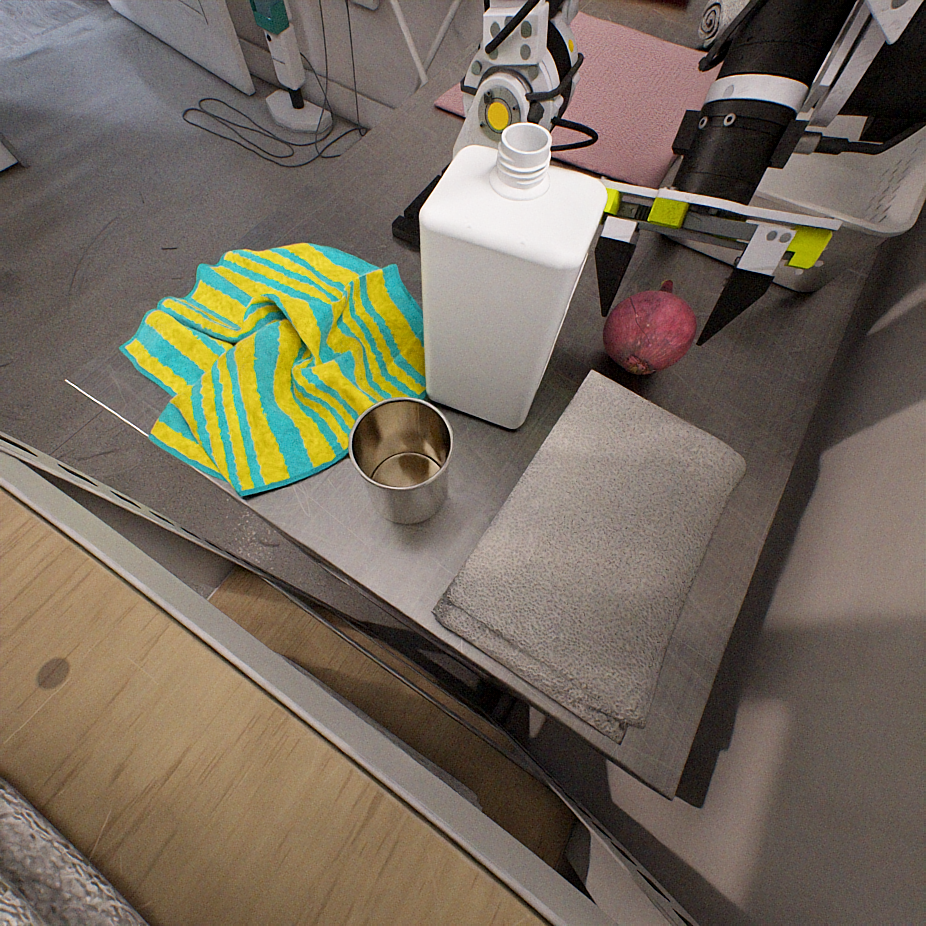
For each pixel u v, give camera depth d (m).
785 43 0.264
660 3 0.680
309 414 0.385
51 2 2.257
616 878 0.292
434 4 1.493
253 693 0.118
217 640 0.126
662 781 0.287
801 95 0.277
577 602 0.311
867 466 0.328
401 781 0.116
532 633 0.300
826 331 0.440
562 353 0.422
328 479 0.365
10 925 0.078
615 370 0.415
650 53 0.622
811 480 0.384
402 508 0.314
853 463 0.345
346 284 0.445
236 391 0.372
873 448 0.334
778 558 0.363
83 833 0.106
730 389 0.410
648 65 0.612
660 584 0.316
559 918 0.103
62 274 1.598
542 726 0.697
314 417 0.384
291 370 0.386
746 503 0.365
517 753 0.655
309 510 0.354
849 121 0.505
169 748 0.112
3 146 1.743
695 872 0.268
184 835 0.106
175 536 0.353
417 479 0.365
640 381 0.411
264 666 0.133
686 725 0.300
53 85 2.015
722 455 0.352
